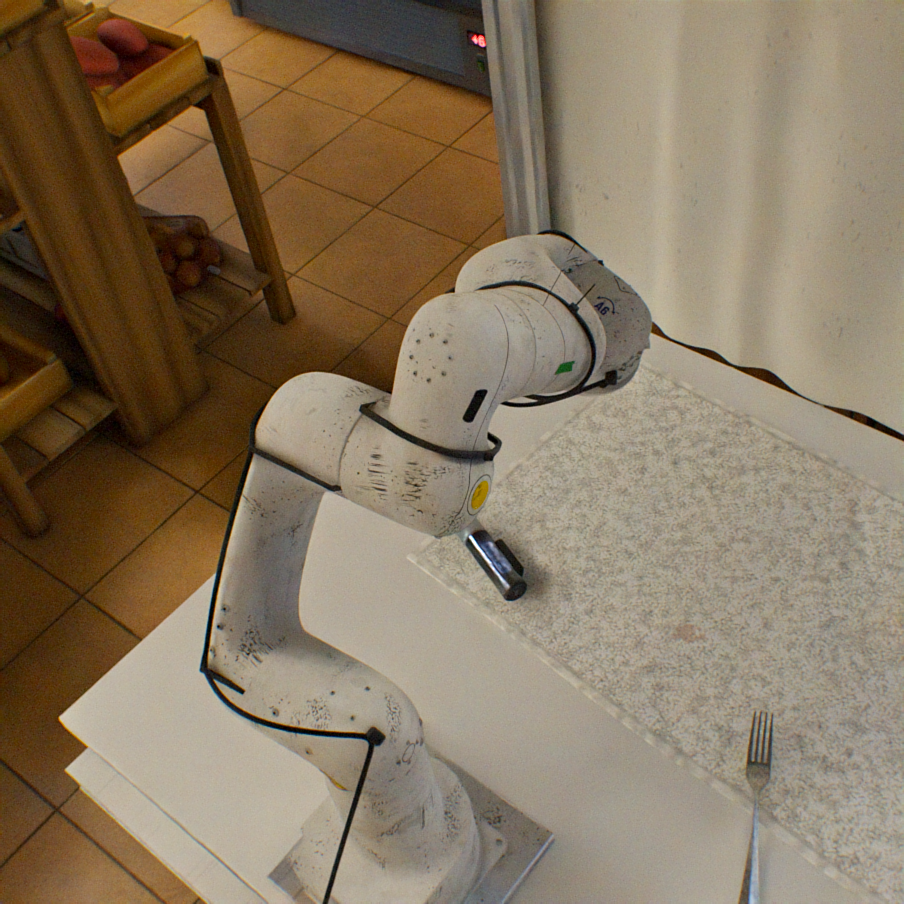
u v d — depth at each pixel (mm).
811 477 1260
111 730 1144
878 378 1268
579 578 1203
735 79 1131
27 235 2110
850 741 1052
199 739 1127
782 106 1119
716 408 1343
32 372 2499
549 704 1114
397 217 3008
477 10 3065
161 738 1132
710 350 1570
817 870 982
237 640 838
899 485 1246
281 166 3220
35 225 2089
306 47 3653
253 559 826
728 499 1252
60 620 2250
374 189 3101
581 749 1079
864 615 1138
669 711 1091
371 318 2751
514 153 1330
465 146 3193
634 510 1255
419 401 734
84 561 2343
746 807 1021
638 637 1148
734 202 1232
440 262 2865
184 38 2217
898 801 1011
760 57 1090
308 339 2725
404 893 918
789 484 1257
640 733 1079
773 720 1074
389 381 2601
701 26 1111
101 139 2129
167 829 1071
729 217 1253
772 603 1159
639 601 1176
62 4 1955
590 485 1285
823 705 1079
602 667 1130
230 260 2700
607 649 1143
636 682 1115
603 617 1168
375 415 756
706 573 1191
